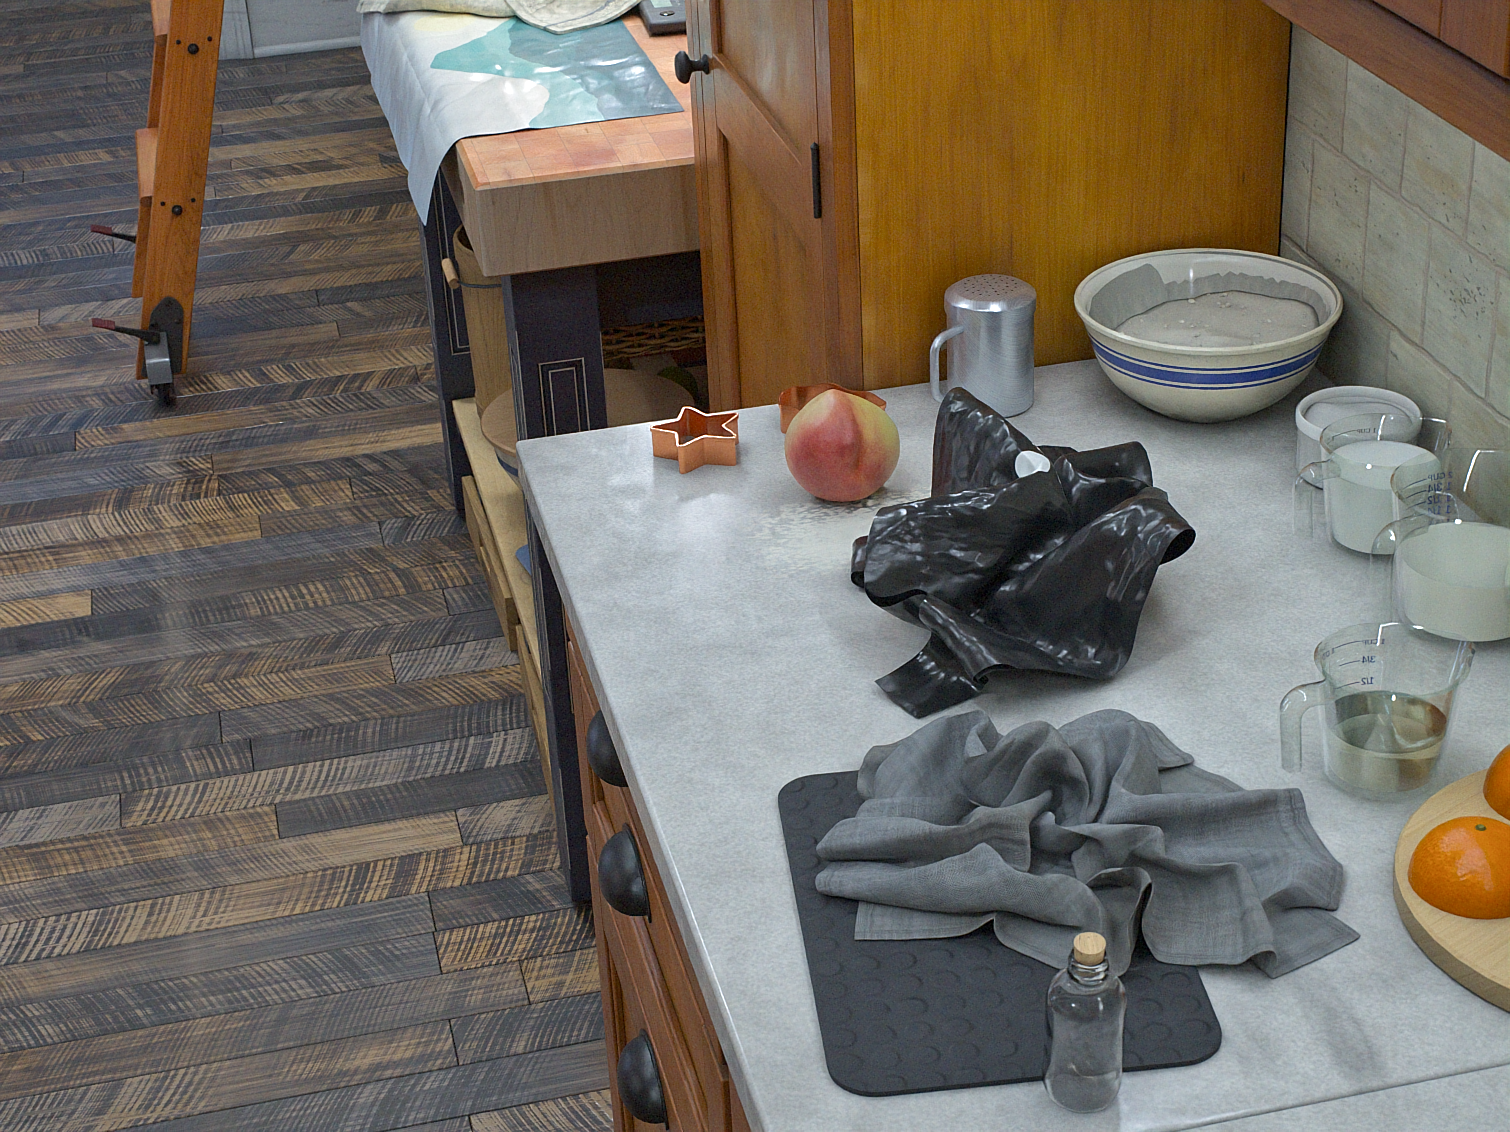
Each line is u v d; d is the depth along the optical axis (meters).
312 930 2.975
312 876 3.073
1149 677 1.627
